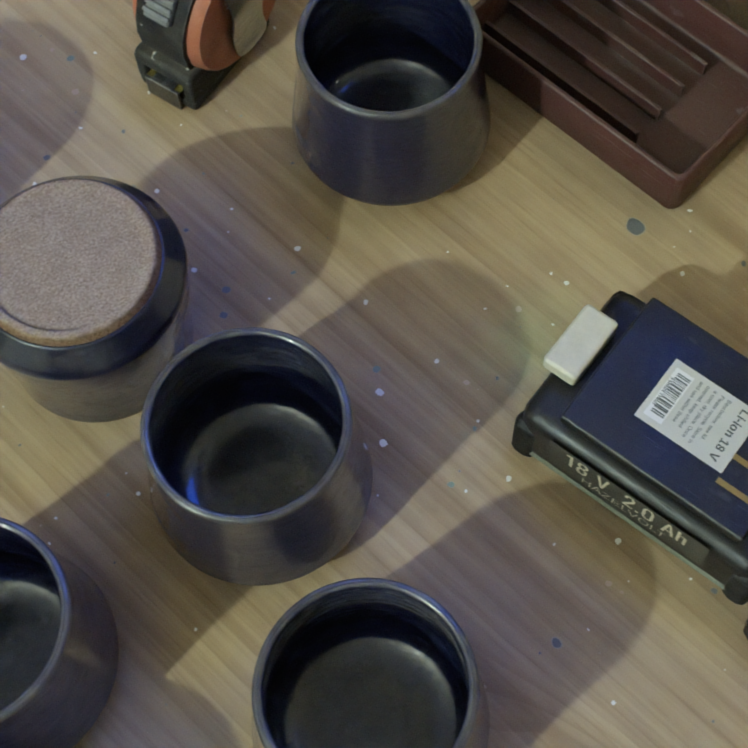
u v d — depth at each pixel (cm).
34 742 54.5
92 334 57.5
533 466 63.5
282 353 58.7
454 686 58.5
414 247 67.8
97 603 57.2
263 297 66.7
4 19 72.7
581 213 68.6
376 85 70.4
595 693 59.6
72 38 72.3
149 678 59.6
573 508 62.8
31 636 59.4
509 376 65.2
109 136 70.0
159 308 58.8
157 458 57.3
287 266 67.3
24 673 58.8
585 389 59.5
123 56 71.9
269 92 71.1
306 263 67.4
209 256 67.5
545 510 62.7
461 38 66.5
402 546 62.0
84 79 71.3
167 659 59.9
